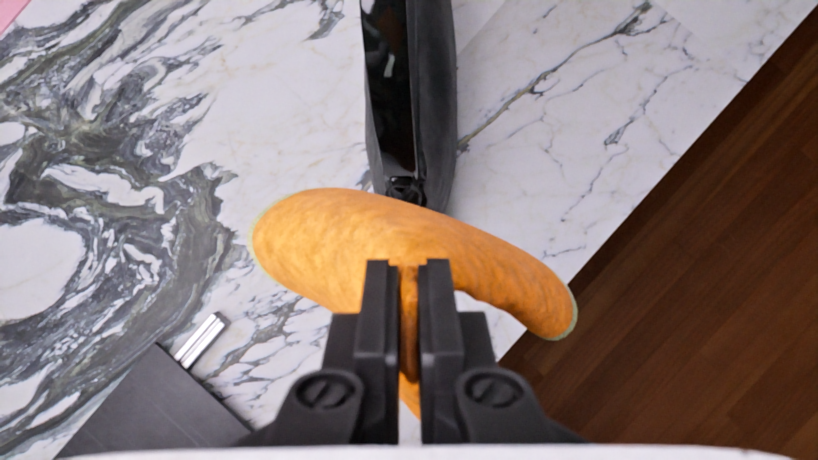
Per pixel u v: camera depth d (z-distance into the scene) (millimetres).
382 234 160
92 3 687
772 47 646
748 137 1510
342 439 87
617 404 1510
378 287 123
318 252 183
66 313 679
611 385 1512
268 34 675
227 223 672
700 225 1511
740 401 1495
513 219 656
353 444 90
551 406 1519
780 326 1494
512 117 658
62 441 676
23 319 682
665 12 653
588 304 1520
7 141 688
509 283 182
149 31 683
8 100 689
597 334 1517
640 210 1520
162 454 65
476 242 186
